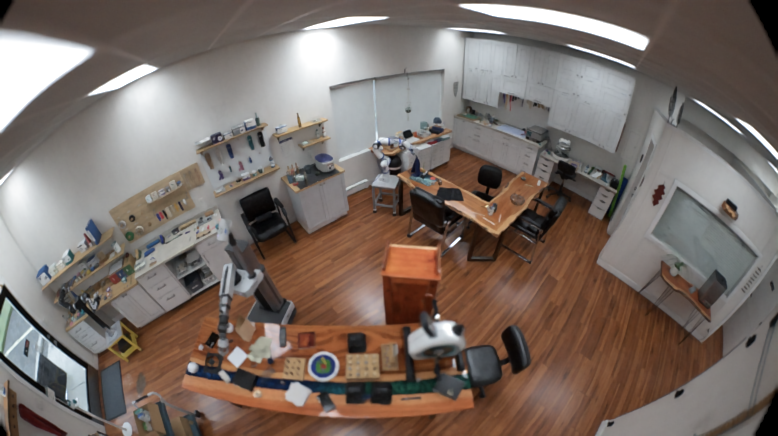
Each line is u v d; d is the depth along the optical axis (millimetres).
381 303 3076
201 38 1213
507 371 2263
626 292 2702
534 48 3667
